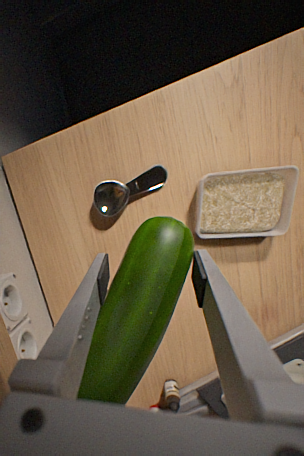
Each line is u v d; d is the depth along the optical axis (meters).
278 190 0.343
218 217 0.371
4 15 0.613
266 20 0.837
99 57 0.981
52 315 0.523
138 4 0.904
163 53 0.929
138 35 0.931
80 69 1.008
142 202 0.413
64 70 1.023
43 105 0.772
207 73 0.342
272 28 0.839
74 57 1.001
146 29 0.920
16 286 0.362
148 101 0.368
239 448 0.053
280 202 0.348
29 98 0.669
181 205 0.400
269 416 0.063
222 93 0.345
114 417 0.062
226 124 0.354
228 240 0.399
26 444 0.060
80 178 0.425
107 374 0.141
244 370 0.077
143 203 0.413
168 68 0.939
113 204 0.423
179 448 0.054
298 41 0.311
